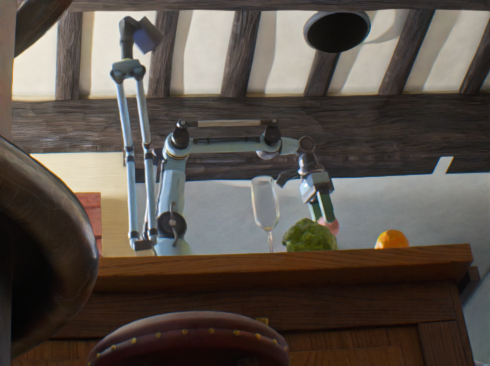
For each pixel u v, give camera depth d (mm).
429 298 2120
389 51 4760
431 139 4806
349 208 5082
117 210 4462
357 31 4460
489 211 5233
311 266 2068
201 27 4535
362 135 4795
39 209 403
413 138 4803
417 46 4677
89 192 4221
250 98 4883
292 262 2072
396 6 4175
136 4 4063
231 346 1503
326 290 2120
